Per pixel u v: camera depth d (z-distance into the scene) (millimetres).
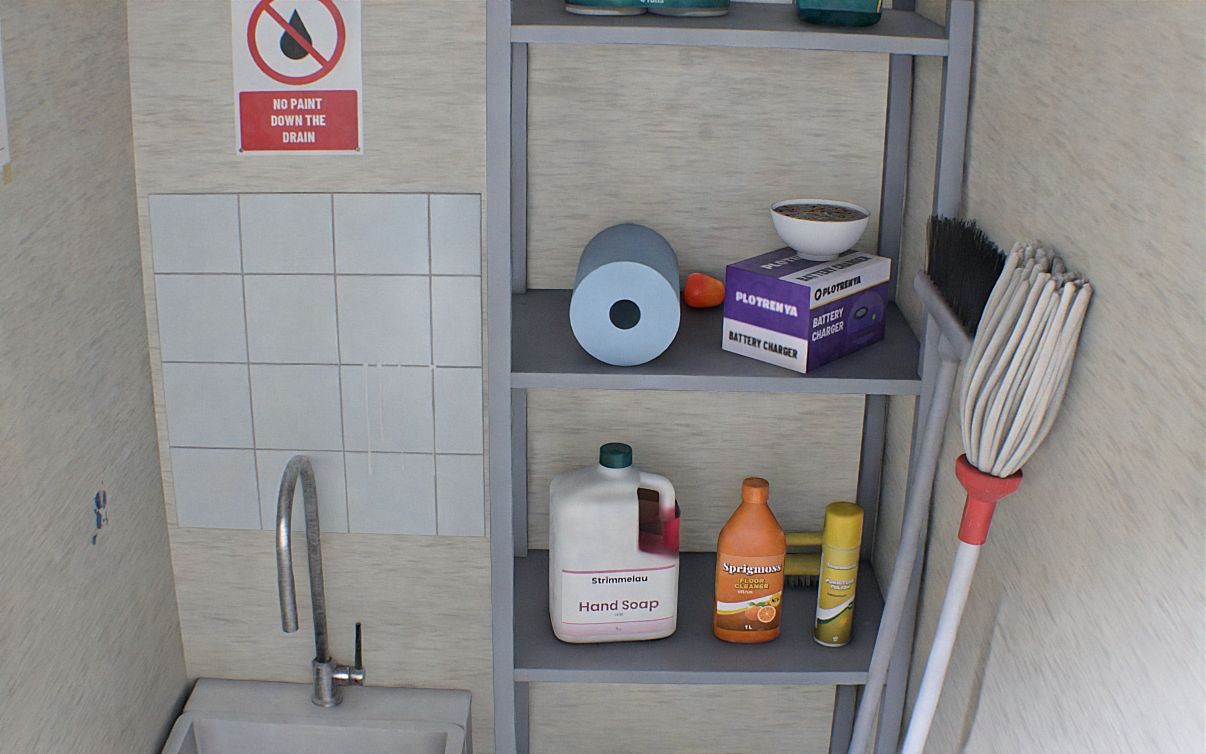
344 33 2083
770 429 2305
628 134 2140
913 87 2104
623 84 2113
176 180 2169
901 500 2168
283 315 2239
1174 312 1095
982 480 1393
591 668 2031
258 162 2159
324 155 2154
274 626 2446
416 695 2453
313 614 2365
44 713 1793
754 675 2027
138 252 2196
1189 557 1050
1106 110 1253
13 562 1703
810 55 2094
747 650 2082
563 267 2214
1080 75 1325
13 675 1692
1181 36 1065
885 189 2132
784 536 2061
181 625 2449
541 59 2101
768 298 1890
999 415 1348
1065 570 1361
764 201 2174
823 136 2137
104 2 1970
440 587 2413
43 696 1792
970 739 1692
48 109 1783
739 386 1872
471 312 2235
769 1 2066
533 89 2117
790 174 2158
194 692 2430
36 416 1783
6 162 1647
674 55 2097
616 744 2523
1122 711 1178
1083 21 1310
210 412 2299
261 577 2412
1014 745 1503
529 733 2516
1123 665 1184
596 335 1883
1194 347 1053
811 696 2484
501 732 2065
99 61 1968
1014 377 1324
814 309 1857
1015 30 1548
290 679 2484
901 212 2144
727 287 1933
